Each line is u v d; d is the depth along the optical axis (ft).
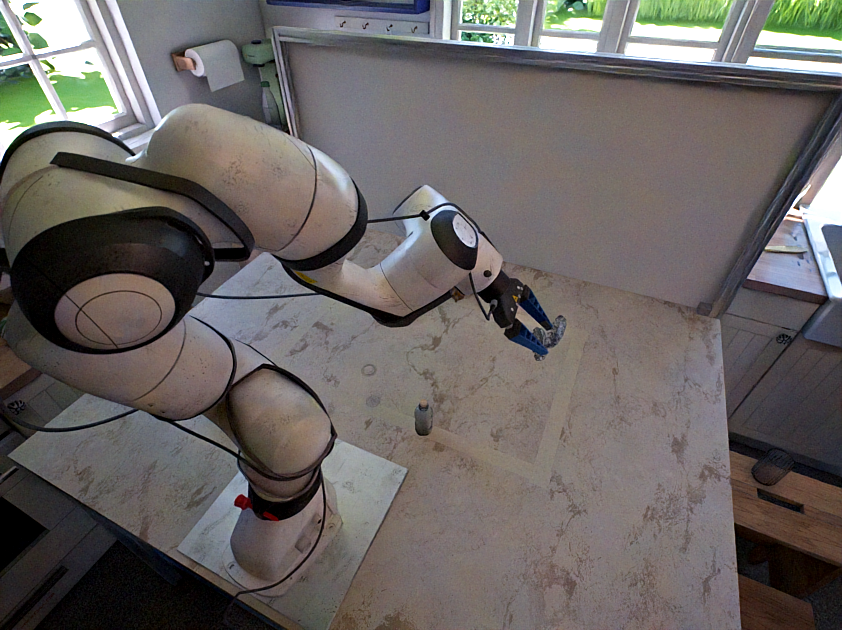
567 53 3.235
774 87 2.871
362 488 2.838
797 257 4.886
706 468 2.945
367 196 4.973
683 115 3.250
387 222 5.085
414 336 3.902
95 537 4.928
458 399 3.388
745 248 3.619
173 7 6.133
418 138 4.266
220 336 1.661
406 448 3.081
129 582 5.020
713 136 3.252
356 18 6.781
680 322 3.996
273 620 2.340
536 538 2.627
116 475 2.956
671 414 3.265
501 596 2.405
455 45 3.521
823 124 2.882
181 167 1.045
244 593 2.359
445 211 2.022
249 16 7.288
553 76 3.451
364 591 2.431
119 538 4.009
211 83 6.513
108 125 6.154
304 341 3.872
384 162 4.598
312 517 2.468
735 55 5.096
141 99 6.289
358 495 2.804
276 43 4.196
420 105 4.053
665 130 3.357
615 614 2.337
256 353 2.054
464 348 3.787
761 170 3.257
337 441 3.095
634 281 4.237
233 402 1.830
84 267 0.872
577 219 4.093
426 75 3.861
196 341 1.488
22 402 3.786
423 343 3.837
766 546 4.783
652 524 2.679
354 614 2.351
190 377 1.465
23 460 3.046
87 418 3.298
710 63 2.976
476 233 2.055
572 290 4.354
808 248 5.014
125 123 6.352
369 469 2.935
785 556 4.480
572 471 2.940
